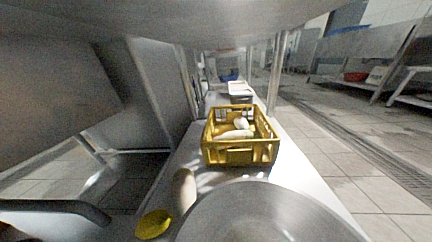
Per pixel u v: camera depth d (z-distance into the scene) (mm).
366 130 1083
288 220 342
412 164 750
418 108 1332
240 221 377
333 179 714
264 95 2263
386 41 1309
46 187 858
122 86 669
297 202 330
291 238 332
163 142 943
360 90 2015
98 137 950
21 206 422
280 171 545
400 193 616
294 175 521
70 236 468
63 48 438
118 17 295
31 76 364
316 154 893
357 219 540
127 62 599
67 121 441
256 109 862
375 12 1991
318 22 3211
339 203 413
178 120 1033
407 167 740
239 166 592
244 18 409
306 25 3690
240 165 578
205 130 604
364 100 1651
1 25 284
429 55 1486
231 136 619
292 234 334
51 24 307
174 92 987
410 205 568
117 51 575
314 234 298
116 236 455
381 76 1477
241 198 378
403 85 1276
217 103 1450
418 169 718
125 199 725
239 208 379
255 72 5272
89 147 912
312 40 3254
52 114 404
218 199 360
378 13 1953
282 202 351
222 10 320
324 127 1185
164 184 542
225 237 350
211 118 865
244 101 1100
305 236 312
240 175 546
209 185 517
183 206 393
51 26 320
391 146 893
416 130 1022
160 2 245
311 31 3152
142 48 639
